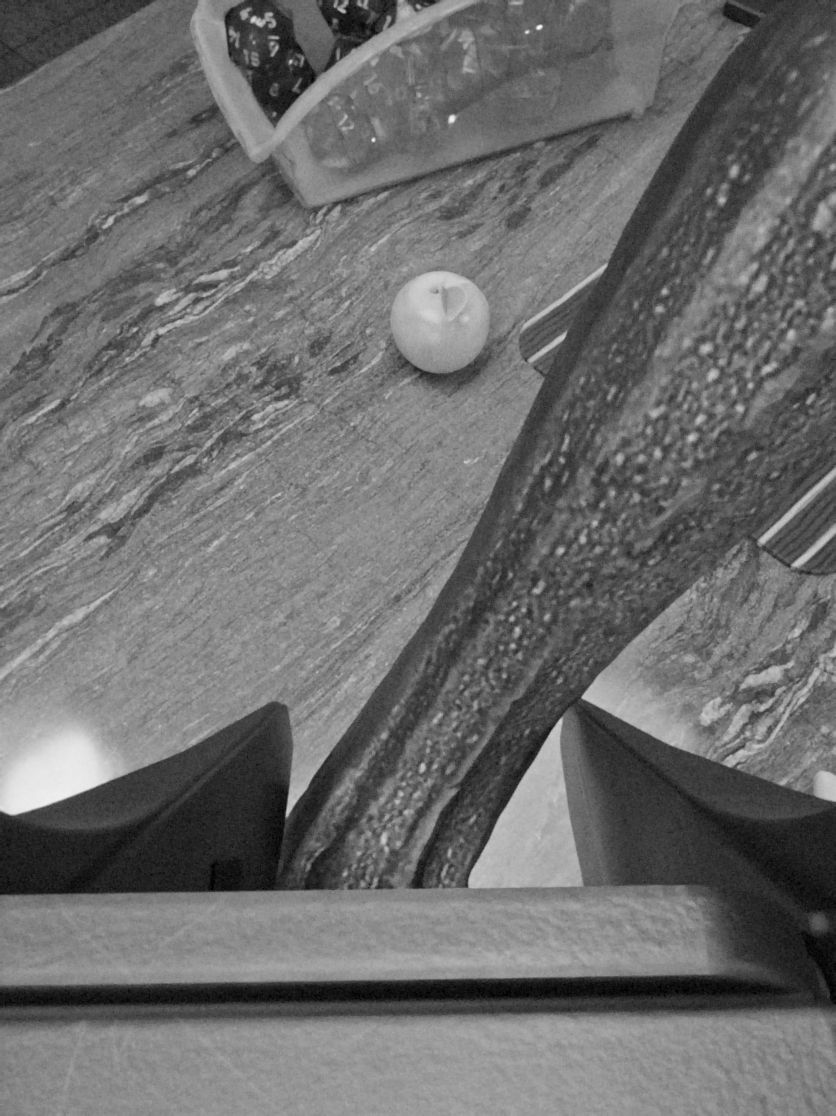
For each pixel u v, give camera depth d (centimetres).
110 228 57.4
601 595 11.8
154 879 8.5
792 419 10.3
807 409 10.3
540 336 52.2
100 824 7.8
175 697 42.7
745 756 41.0
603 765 12.3
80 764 41.3
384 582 45.4
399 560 45.9
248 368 51.9
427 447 49.2
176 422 50.2
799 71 9.3
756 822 7.4
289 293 54.6
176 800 9.4
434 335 47.6
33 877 6.3
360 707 42.3
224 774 10.9
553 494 11.5
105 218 57.8
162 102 63.2
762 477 10.8
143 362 52.3
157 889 8.6
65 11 208.2
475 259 55.7
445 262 55.6
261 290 54.7
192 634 44.2
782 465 10.7
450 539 46.5
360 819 13.8
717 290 9.9
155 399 51.0
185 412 50.5
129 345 52.9
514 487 12.0
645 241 10.5
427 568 45.7
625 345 10.6
